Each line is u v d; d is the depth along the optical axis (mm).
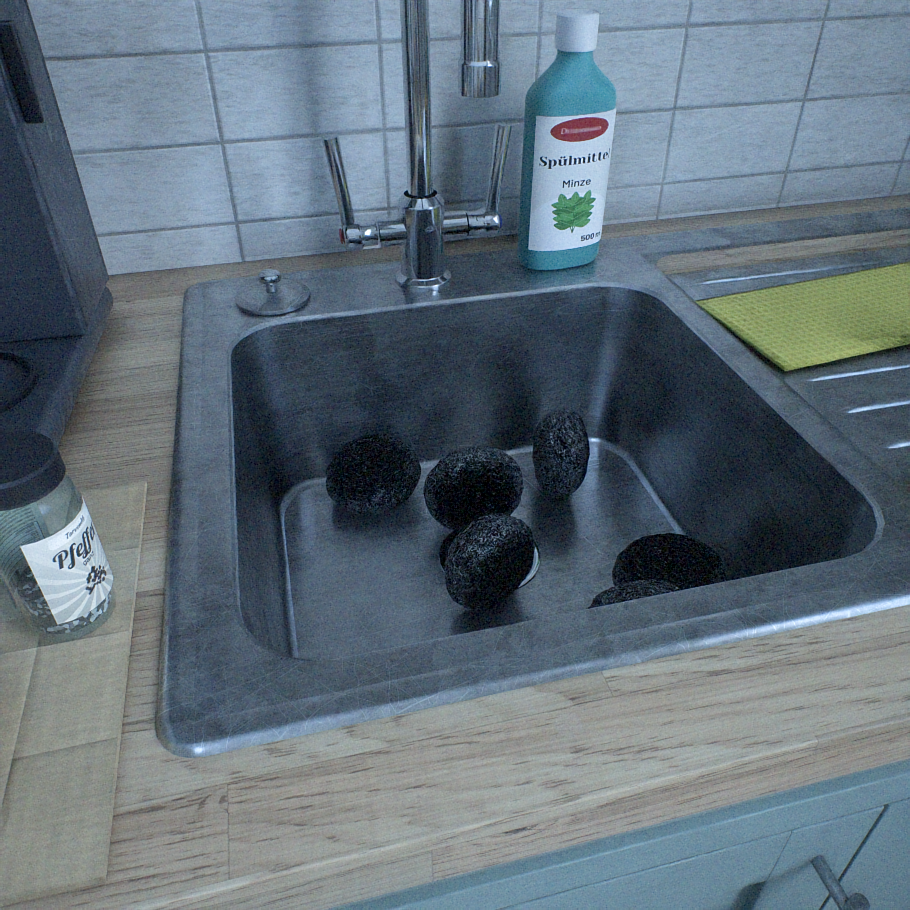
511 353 745
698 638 393
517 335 736
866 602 411
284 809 327
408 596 648
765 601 414
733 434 616
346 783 336
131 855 312
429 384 742
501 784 335
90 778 334
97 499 481
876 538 455
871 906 642
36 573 359
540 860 454
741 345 633
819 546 531
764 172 859
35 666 381
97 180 702
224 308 691
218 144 708
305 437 740
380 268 756
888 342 639
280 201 752
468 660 384
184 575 429
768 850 515
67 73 648
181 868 308
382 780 337
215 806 328
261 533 584
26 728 353
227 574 432
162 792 333
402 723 359
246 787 335
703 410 655
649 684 375
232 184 732
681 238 813
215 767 342
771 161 853
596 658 383
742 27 759
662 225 849
